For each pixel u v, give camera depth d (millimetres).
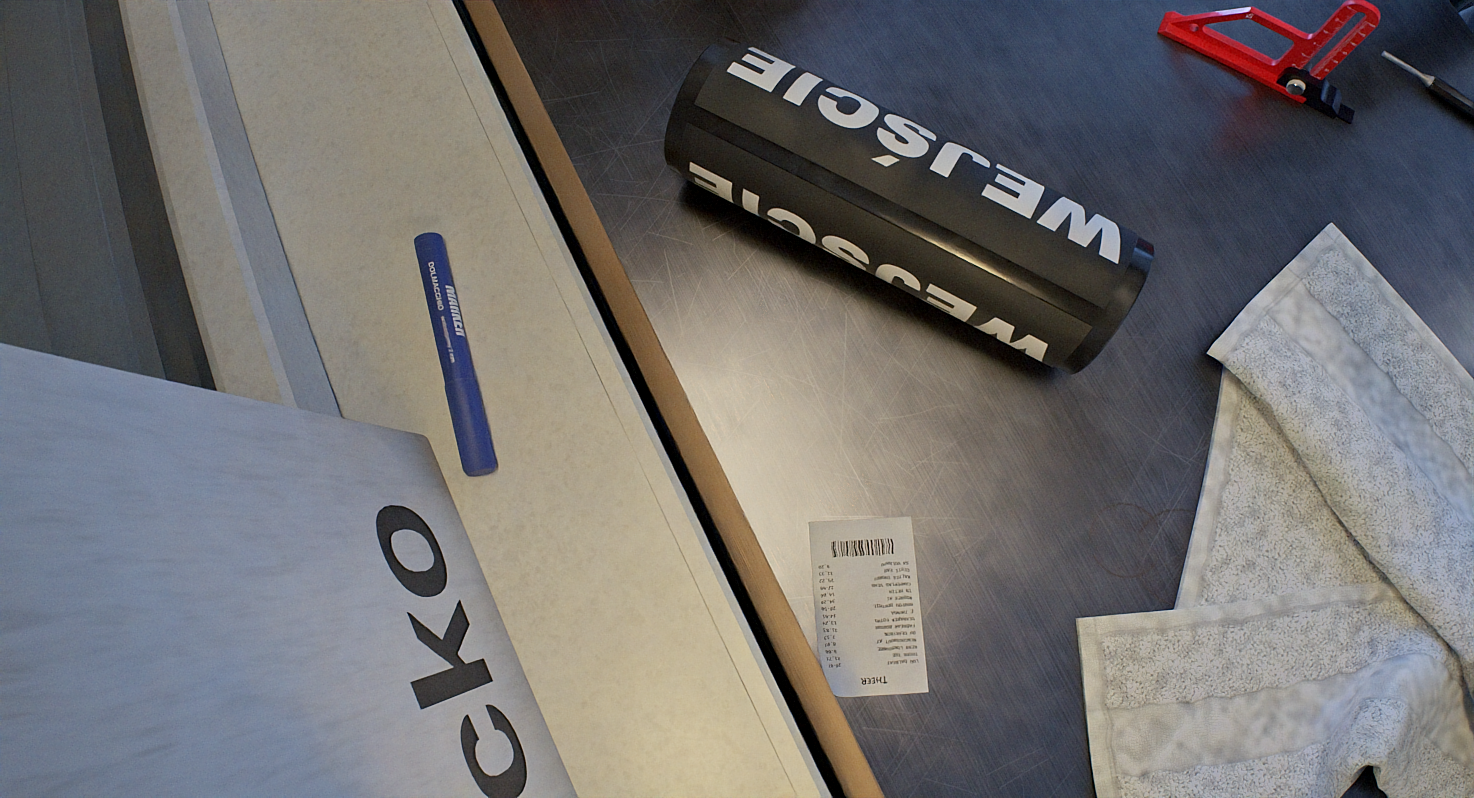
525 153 1072
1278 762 412
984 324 441
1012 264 409
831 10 539
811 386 483
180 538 230
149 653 200
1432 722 401
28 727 157
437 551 374
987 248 410
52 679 169
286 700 239
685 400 449
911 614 451
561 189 480
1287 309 475
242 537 256
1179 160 504
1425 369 463
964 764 433
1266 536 447
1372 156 500
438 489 402
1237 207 496
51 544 186
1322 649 427
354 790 246
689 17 543
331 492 316
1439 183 494
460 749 311
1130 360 477
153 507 225
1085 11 532
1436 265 481
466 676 344
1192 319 481
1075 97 517
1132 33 527
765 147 432
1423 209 490
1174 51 522
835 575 458
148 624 204
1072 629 446
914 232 421
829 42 534
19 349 202
